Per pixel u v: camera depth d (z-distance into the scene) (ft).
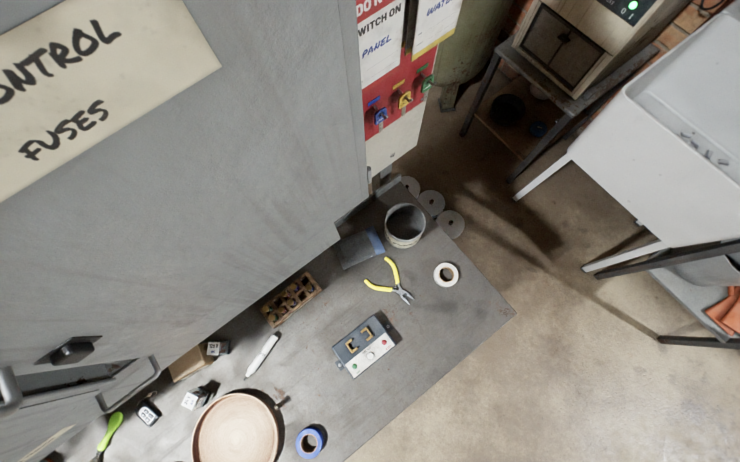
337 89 0.665
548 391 4.882
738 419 4.656
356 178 1.094
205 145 0.561
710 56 3.536
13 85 0.333
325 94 0.654
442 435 4.789
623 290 5.238
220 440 2.380
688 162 2.944
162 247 0.715
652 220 3.661
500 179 5.893
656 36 4.148
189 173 0.590
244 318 2.645
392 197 2.879
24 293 0.568
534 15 3.686
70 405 1.089
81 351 0.794
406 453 4.748
